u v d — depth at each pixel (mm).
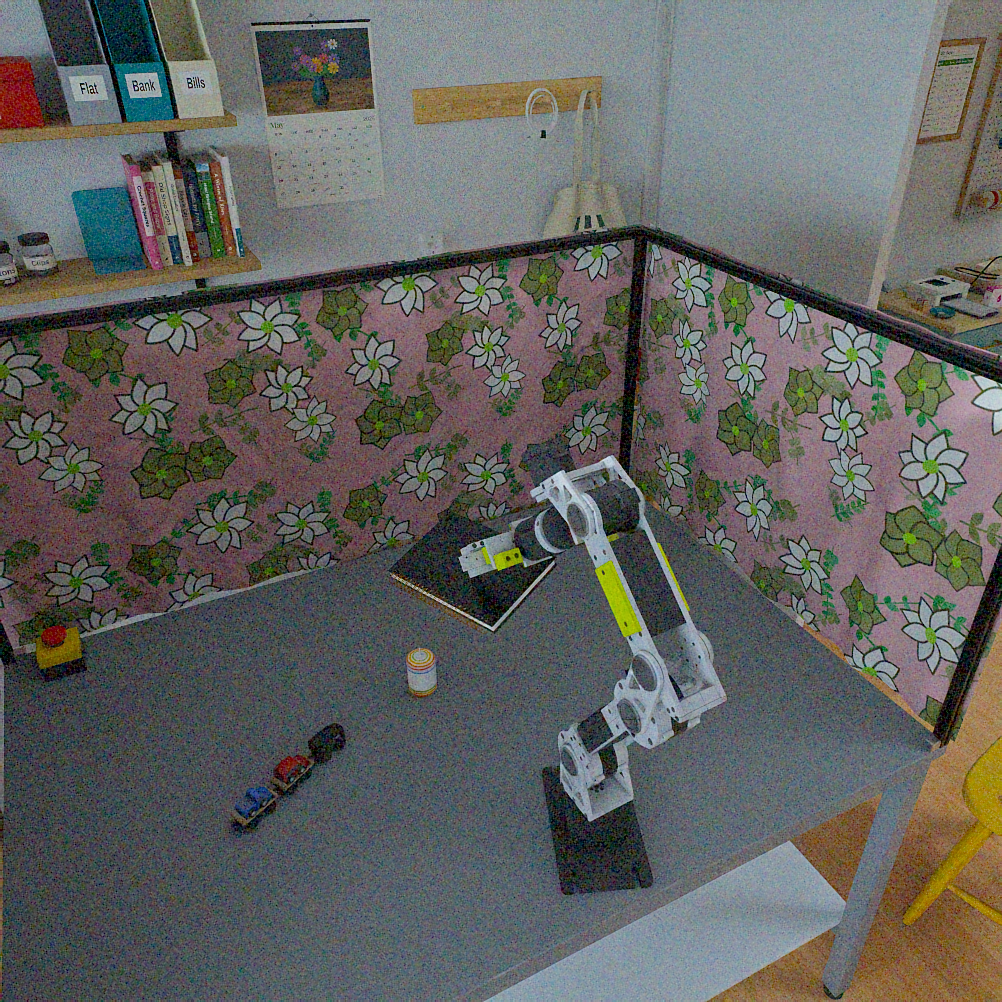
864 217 2054
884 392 1329
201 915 1142
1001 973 1811
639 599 930
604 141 2566
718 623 1632
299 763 1301
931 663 1375
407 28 2165
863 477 1411
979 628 1247
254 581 1748
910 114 1883
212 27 1973
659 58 2506
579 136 2457
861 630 1486
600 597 1704
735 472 1713
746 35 2246
